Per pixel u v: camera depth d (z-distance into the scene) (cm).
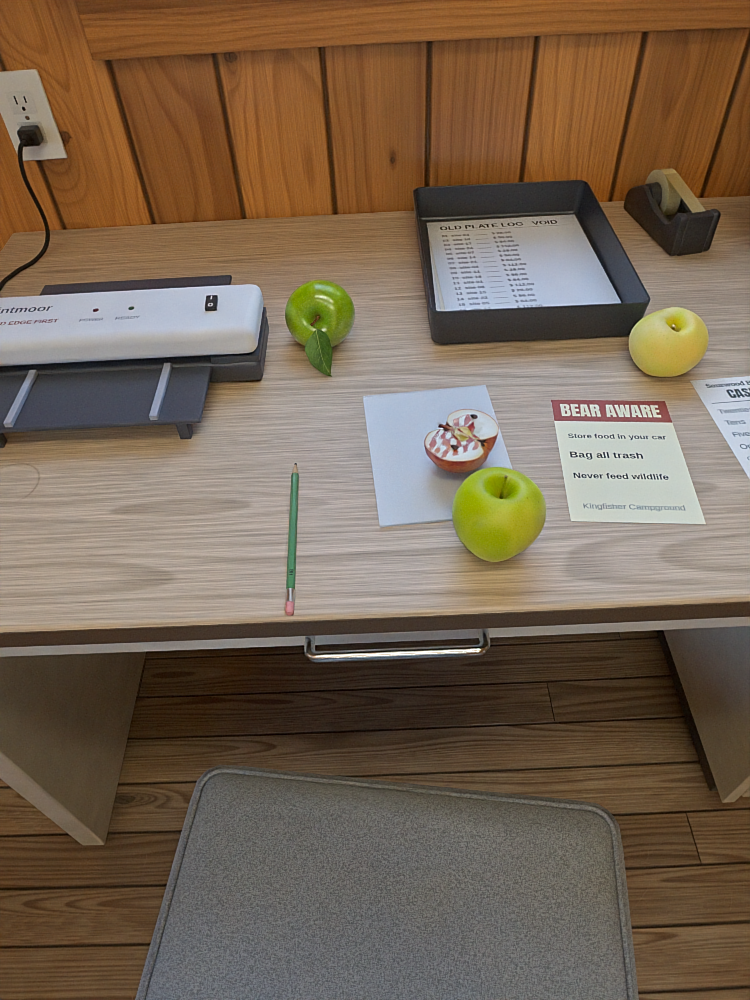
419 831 71.0
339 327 77.3
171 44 86.2
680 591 57.1
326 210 104.5
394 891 67.9
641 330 72.9
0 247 107.5
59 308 76.7
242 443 71.3
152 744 126.6
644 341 72.4
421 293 88.7
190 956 64.5
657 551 60.0
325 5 83.5
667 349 71.3
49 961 104.2
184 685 134.4
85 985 101.9
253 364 75.7
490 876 68.6
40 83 90.0
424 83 91.7
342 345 81.9
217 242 100.0
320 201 103.5
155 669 136.9
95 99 92.1
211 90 91.7
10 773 90.3
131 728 128.9
